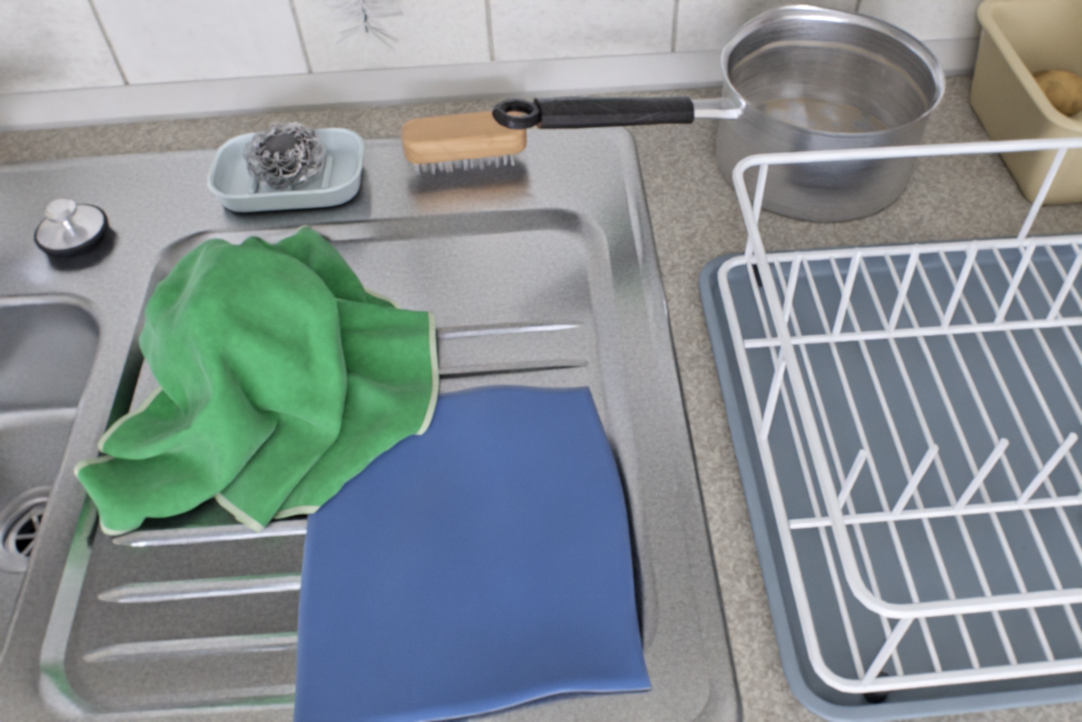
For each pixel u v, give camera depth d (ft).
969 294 2.073
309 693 1.507
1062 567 1.645
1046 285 2.088
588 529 1.706
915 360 1.953
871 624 1.583
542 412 1.872
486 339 2.039
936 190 2.309
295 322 1.813
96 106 2.499
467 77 2.537
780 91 2.506
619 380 1.931
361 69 2.514
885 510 1.637
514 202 2.281
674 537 1.691
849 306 1.947
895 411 1.869
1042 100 2.083
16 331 2.165
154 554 1.721
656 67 2.559
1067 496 1.738
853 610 1.600
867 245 2.101
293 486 1.749
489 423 1.839
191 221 2.253
